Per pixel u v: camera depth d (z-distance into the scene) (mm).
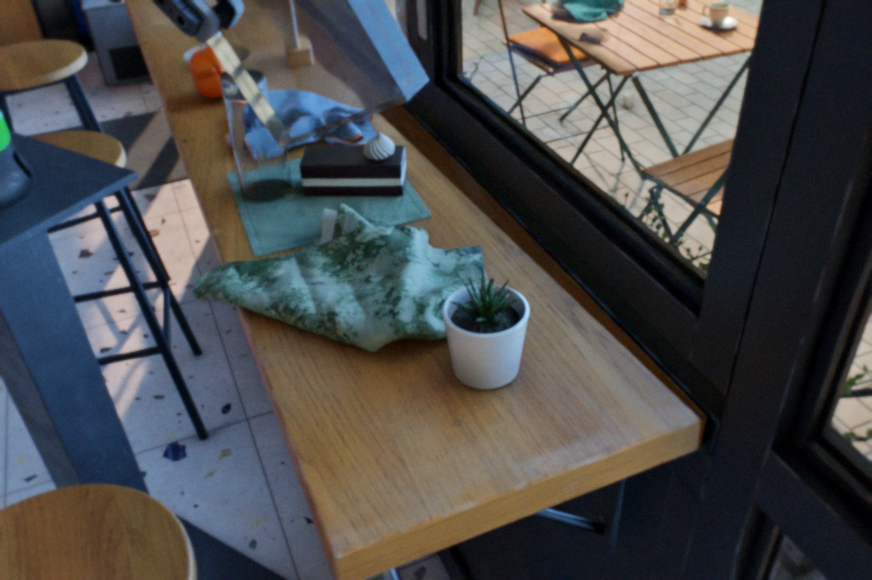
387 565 580
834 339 523
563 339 726
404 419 653
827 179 469
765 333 557
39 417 1211
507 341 642
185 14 446
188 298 2581
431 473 607
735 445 625
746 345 580
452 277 805
